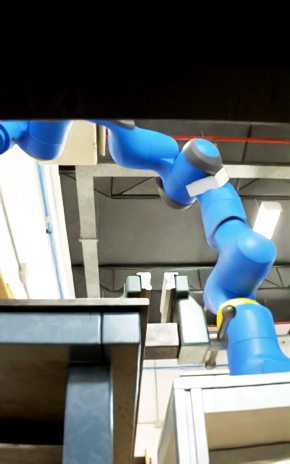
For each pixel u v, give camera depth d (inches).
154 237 231.64
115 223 223.34
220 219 41.58
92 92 11.30
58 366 27.66
